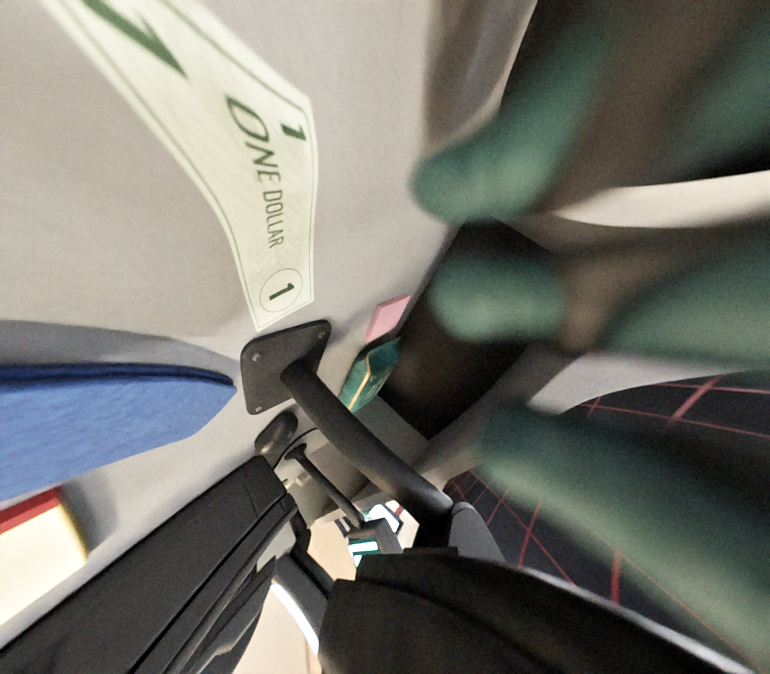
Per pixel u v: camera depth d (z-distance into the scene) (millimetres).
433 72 127
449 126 160
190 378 120
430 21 115
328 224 155
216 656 371
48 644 224
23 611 210
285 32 81
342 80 95
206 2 72
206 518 261
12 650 223
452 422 505
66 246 78
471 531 149
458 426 421
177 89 72
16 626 219
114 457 126
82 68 67
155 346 108
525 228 246
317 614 485
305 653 1327
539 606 85
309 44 86
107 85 69
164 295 95
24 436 97
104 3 66
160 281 91
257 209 100
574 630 79
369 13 96
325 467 693
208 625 233
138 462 162
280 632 1323
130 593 234
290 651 1314
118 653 223
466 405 470
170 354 116
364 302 290
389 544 352
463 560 114
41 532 151
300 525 655
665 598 1900
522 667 76
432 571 127
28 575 172
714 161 230
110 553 231
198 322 116
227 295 123
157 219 81
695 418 2367
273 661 1291
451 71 137
